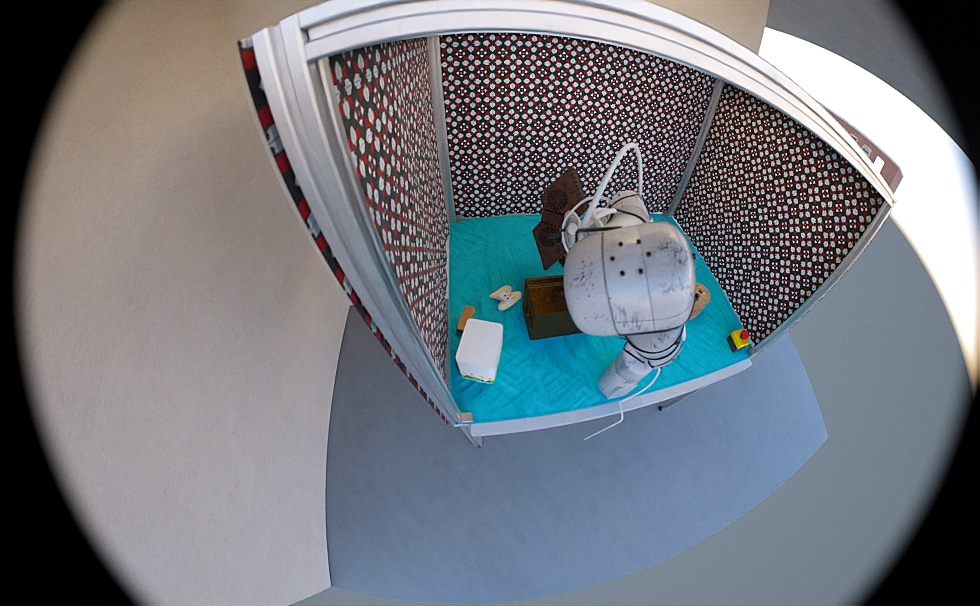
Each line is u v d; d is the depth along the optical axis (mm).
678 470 1168
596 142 1012
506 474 1239
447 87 792
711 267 1064
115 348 200
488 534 1022
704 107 854
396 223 403
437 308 730
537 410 726
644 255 179
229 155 677
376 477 1181
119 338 221
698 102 836
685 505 1018
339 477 1147
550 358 829
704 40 86
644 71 759
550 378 787
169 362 404
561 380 782
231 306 745
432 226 767
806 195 509
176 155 407
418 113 591
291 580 480
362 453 1260
